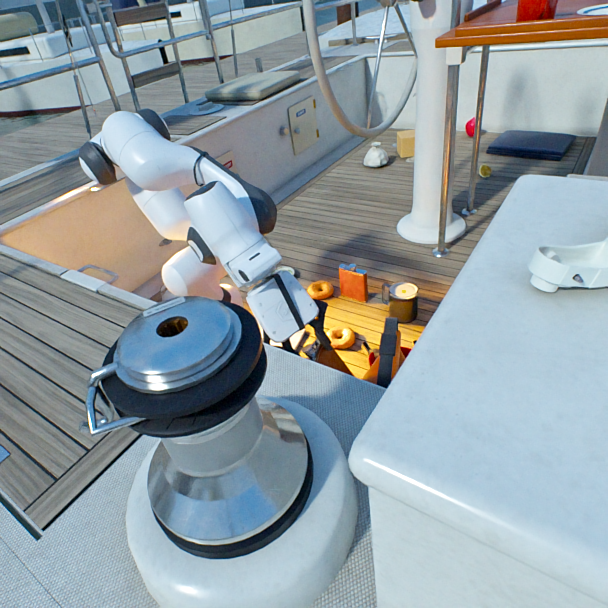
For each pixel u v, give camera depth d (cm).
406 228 173.6
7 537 49.7
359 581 40.9
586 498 19.9
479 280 33.8
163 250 178.9
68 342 77.8
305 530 39.5
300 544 38.7
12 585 45.3
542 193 43.2
